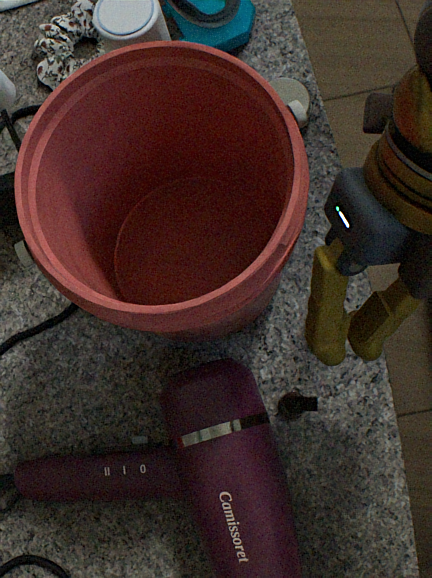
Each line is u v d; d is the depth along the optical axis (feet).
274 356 1.778
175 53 1.334
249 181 1.760
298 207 1.223
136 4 1.500
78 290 1.308
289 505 1.558
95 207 1.774
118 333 1.944
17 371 2.038
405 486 1.607
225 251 1.852
